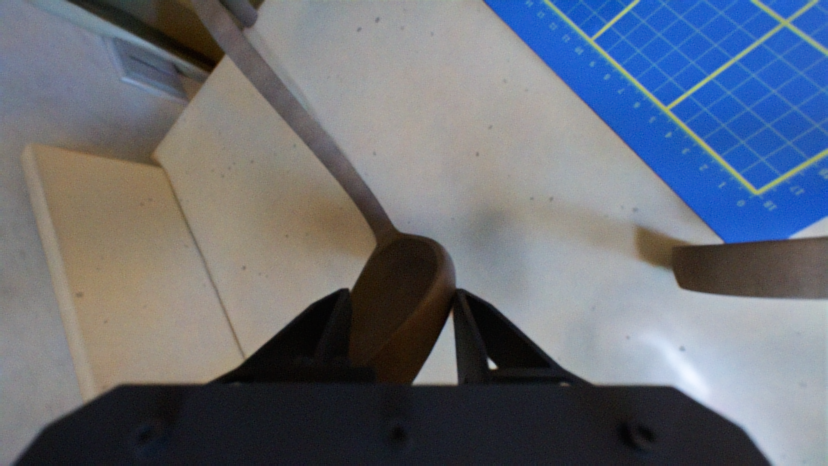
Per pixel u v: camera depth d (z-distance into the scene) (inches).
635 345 5.90
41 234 8.36
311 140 8.28
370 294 7.20
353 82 8.79
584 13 6.40
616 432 2.00
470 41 7.47
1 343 6.87
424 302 4.65
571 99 6.53
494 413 2.08
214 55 50.39
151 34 45.27
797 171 5.05
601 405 2.13
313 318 4.41
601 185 6.24
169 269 9.83
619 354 6.00
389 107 8.29
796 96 5.09
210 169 11.14
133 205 10.23
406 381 4.41
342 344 4.40
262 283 9.87
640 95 5.95
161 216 10.77
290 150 9.64
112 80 14.14
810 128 5.01
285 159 9.71
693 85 5.63
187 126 11.80
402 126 8.11
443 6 7.79
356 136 8.67
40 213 8.44
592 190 6.30
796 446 4.99
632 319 5.94
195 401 2.12
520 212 6.84
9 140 9.46
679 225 5.71
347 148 8.78
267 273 9.80
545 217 6.63
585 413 2.09
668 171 5.73
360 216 8.50
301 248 9.29
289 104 8.12
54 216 8.34
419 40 8.02
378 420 2.04
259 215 10.06
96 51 14.49
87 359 7.15
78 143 11.07
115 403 2.10
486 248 7.10
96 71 13.75
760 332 5.22
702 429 2.02
